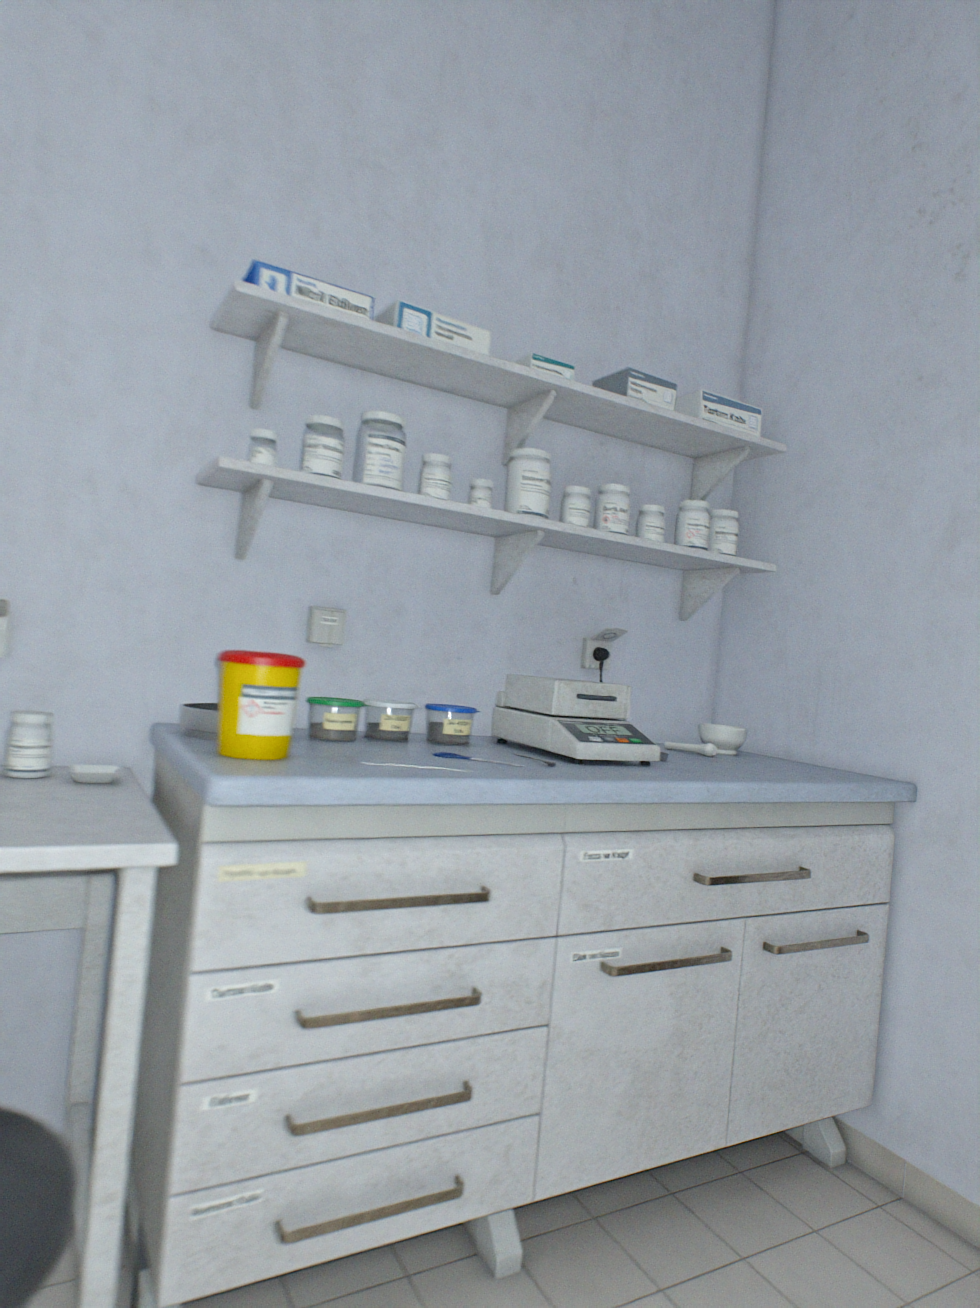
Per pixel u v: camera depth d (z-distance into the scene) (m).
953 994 1.720
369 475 1.706
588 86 2.116
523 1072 1.382
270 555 1.760
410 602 1.923
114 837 1.078
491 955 1.344
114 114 1.586
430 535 1.942
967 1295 1.500
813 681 2.097
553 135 2.070
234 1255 1.156
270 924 1.165
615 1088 1.480
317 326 1.612
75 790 1.355
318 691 1.822
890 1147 1.811
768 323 2.339
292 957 1.182
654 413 1.956
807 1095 1.734
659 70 2.226
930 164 1.935
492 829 1.346
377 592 1.882
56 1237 0.636
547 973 1.399
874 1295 1.478
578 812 1.429
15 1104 1.561
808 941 1.719
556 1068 1.415
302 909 1.187
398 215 1.876
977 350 1.796
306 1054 1.197
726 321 2.375
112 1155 1.079
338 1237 1.231
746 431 2.183
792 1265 1.536
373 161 1.843
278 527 1.767
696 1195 1.717
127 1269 1.379
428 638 1.948
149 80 1.614
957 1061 1.701
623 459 2.211
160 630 1.658
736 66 2.361
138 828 1.138
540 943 1.390
